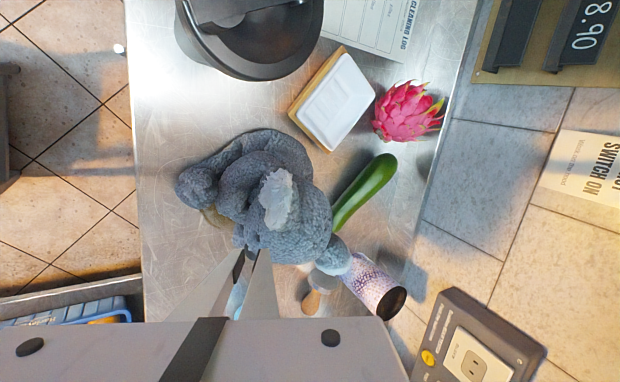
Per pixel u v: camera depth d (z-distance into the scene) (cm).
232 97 36.8
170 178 36.4
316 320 9.3
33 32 87.3
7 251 102.2
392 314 52.9
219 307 14.7
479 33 45.2
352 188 49.6
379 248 63.7
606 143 31.2
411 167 55.7
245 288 48.5
